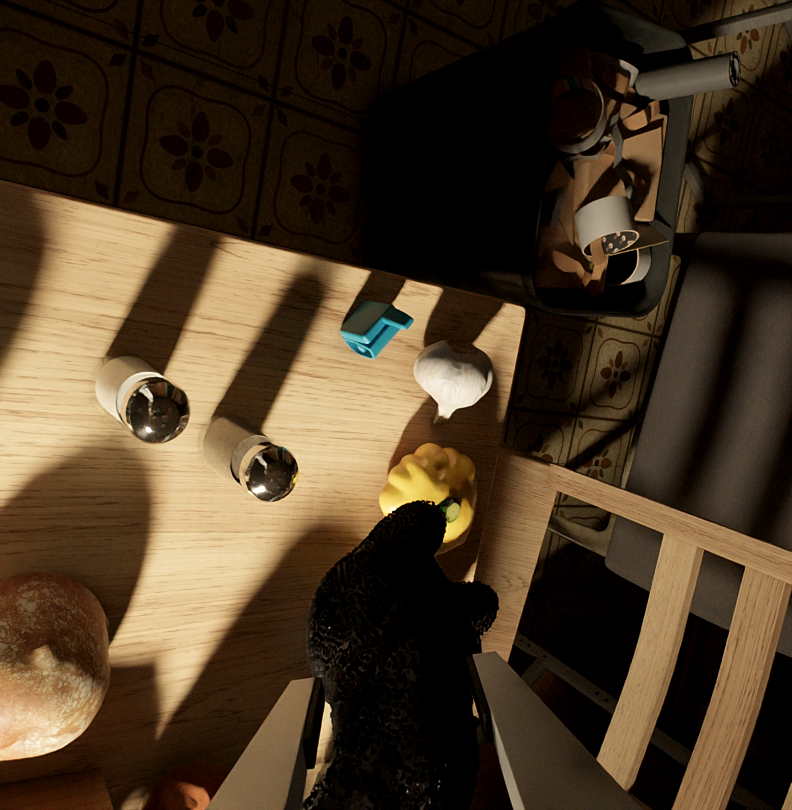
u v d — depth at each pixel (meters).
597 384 1.796
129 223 0.415
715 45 1.792
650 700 0.929
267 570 0.512
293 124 1.226
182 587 0.478
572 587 1.900
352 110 1.281
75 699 0.393
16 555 0.416
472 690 0.185
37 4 0.989
